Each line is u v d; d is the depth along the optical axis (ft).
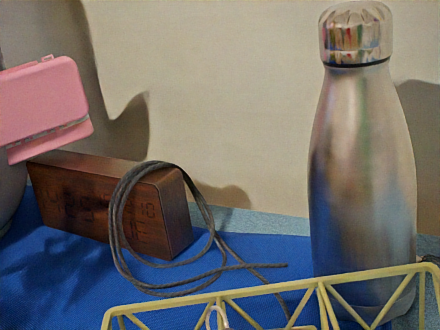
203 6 1.712
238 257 1.507
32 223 1.907
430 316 1.215
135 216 1.554
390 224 1.069
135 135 2.095
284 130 1.763
